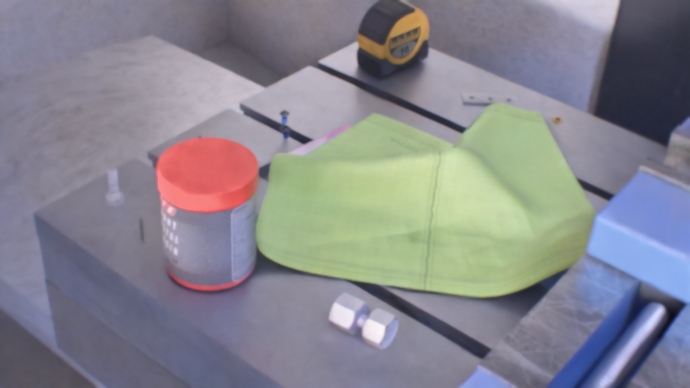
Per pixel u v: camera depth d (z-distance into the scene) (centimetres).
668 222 64.7
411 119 95.1
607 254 65.8
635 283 65.6
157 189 83.2
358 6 152.7
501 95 99.4
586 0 125.3
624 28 120.9
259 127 92.4
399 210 81.4
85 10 147.1
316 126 93.1
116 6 152.0
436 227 80.4
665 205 66.4
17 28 137.9
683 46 116.4
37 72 123.0
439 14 142.8
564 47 130.9
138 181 84.0
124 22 154.9
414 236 79.2
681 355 59.1
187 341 71.2
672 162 75.5
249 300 72.1
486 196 81.2
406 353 68.3
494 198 81.2
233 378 69.2
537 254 74.7
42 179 105.6
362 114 95.4
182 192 67.1
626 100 125.4
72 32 146.9
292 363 66.9
